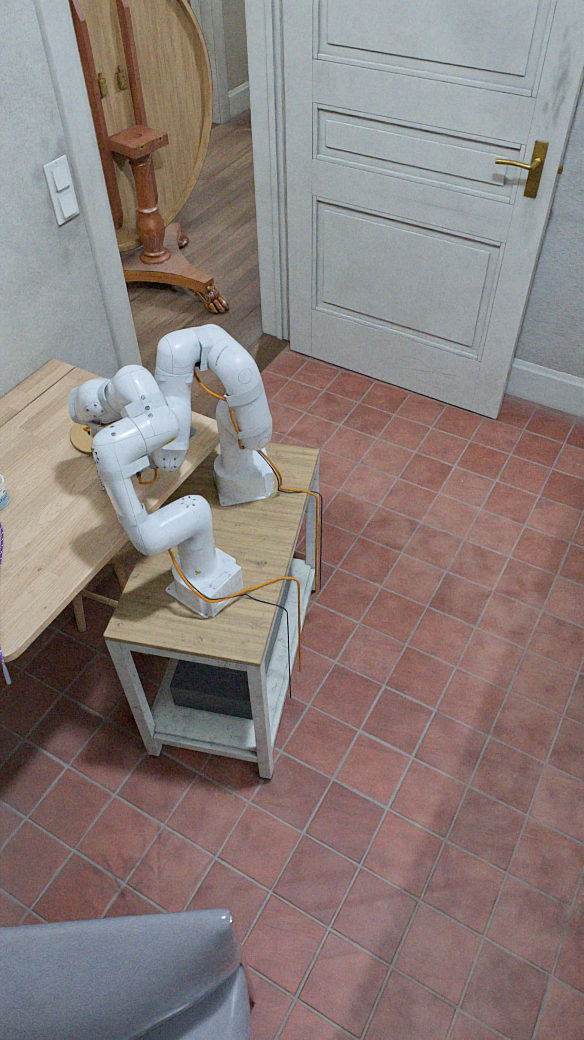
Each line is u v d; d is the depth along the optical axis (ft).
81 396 4.825
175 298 12.013
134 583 5.576
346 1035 5.365
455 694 7.190
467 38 7.073
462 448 9.538
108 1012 3.668
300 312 10.406
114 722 7.045
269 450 6.542
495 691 7.204
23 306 6.299
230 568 5.347
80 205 6.445
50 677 7.372
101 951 3.664
